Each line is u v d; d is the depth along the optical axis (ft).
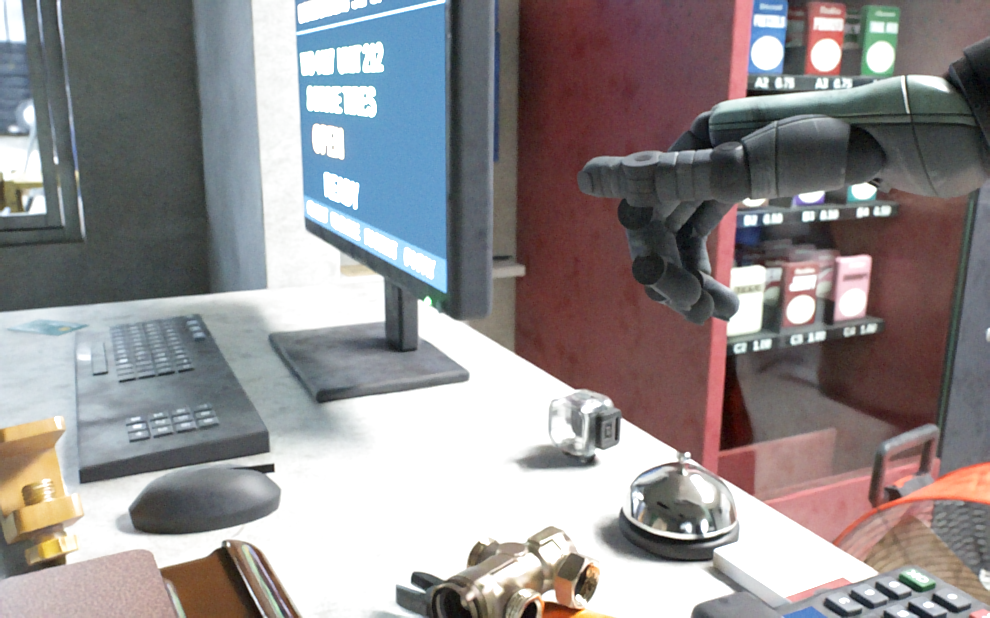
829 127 1.296
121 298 6.301
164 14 6.005
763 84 5.781
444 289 2.466
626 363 6.101
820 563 1.837
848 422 7.261
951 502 6.666
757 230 8.013
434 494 2.220
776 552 1.879
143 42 5.988
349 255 3.336
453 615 1.538
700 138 1.430
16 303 6.012
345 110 3.173
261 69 4.243
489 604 1.486
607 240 6.165
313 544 1.972
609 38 5.894
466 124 2.317
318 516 2.101
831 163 1.292
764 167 1.309
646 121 5.609
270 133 4.329
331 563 1.894
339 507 2.147
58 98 5.914
